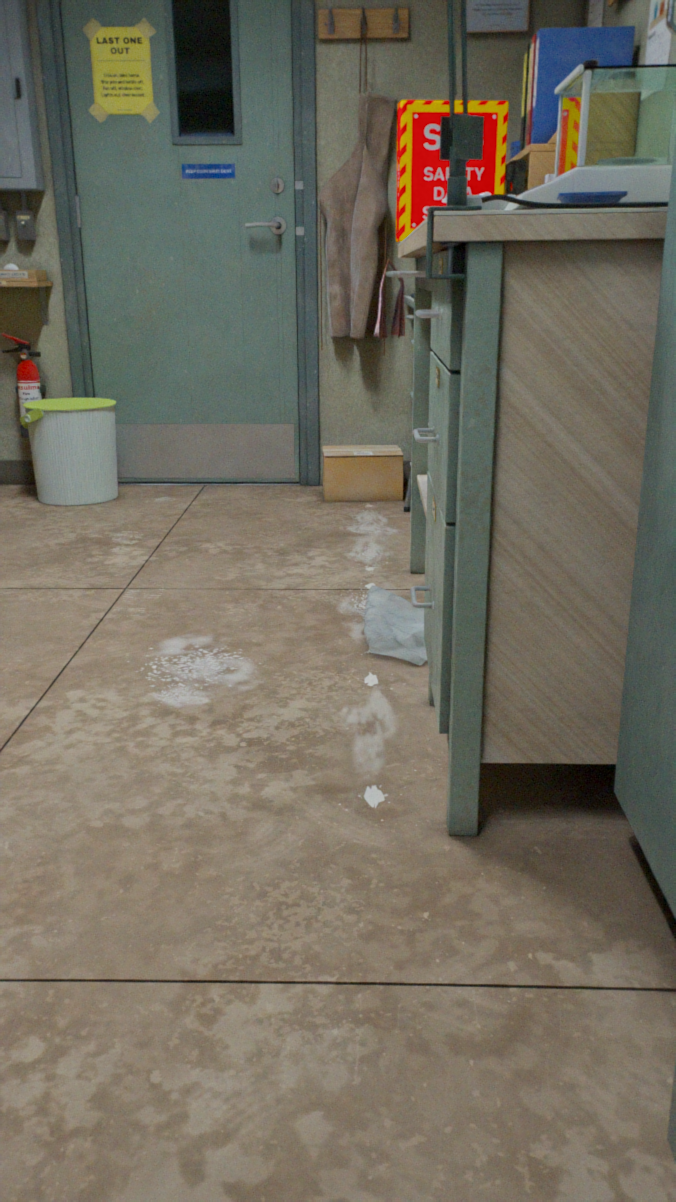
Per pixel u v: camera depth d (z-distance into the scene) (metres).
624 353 1.338
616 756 1.519
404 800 1.662
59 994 1.224
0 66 3.621
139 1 3.645
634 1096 1.071
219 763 1.792
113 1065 1.115
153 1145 1.014
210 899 1.404
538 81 2.897
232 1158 0.998
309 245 3.861
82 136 3.785
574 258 1.303
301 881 1.443
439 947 1.302
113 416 3.849
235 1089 1.081
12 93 3.646
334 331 3.899
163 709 2.016
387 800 1.663
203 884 1.438
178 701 2.052
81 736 1.901
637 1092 1.076
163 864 1.487
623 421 1.365
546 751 1.520
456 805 1.539
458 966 1.266
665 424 1.231
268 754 1.824
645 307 1.319
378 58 3.673
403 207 2.476
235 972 1.258
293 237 3.871
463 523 1.403
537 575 1.435
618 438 1.372
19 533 3.401
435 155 2.449
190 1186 0.969
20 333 4.008
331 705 2.030
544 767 1.771
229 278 3.923
